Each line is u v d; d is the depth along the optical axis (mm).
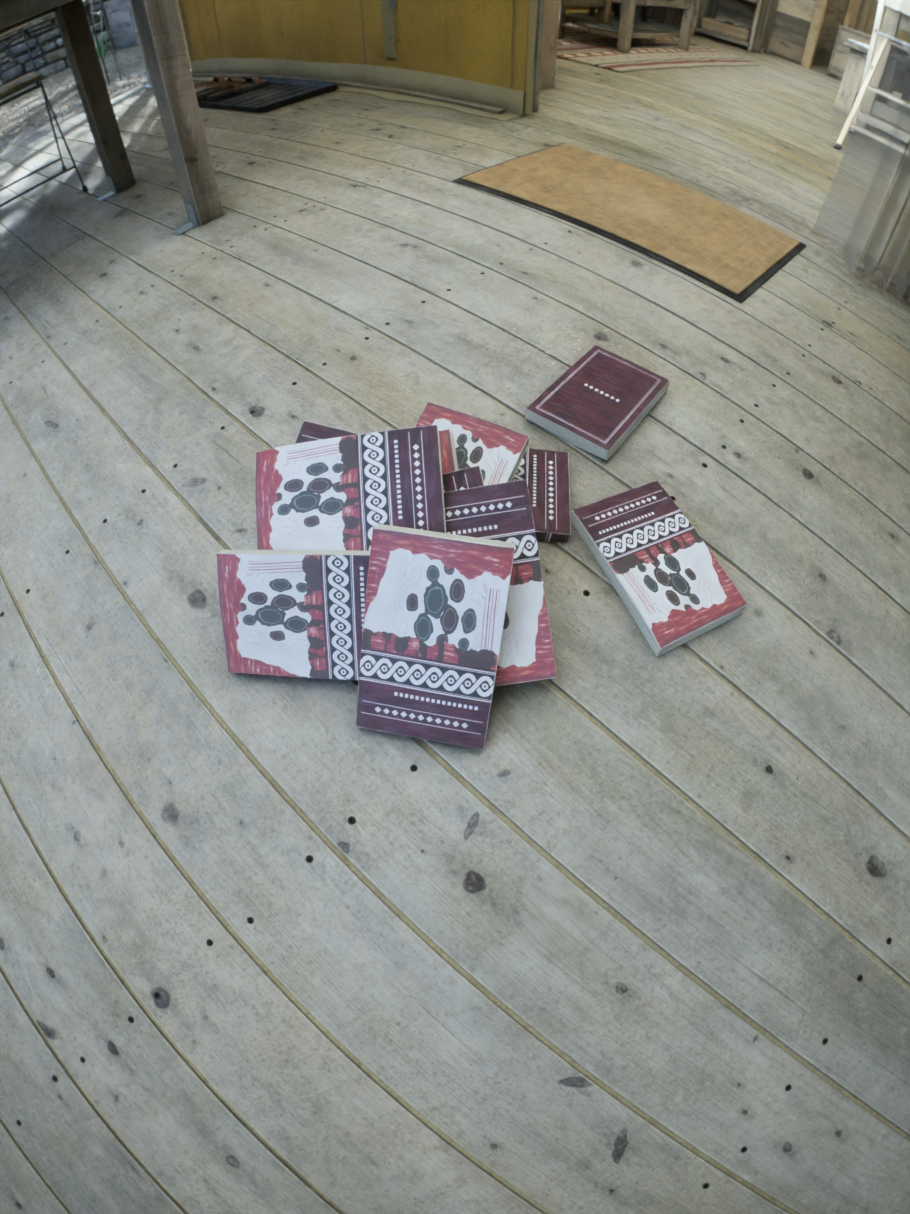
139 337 968
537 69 1434
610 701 636
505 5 1227
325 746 616
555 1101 442
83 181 1500
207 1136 413
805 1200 354
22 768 593
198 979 496
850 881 527
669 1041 465
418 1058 466
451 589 563
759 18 2726
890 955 481
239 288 1021
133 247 1164
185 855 557
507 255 1052
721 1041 460
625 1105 437
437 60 1536
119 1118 411
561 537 720
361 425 826
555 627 678
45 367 949
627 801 584
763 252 1098
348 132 1486
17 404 902
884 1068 417
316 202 1212
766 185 1352
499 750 613
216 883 545
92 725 622
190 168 1046
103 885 536
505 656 612
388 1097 446
